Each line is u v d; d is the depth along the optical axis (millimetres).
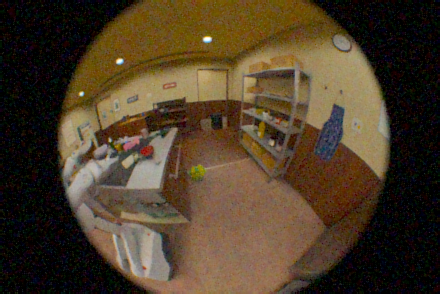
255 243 590
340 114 406
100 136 1629
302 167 1026
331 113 513
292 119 796
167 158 605
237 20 536
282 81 1076
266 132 1752
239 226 800
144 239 305
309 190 870
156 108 2379
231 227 795
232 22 592
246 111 1743
